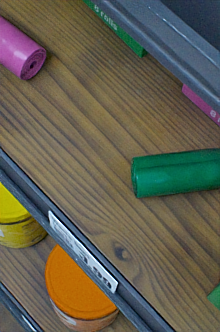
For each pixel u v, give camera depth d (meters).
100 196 0.381
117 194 0.382
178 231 0.374
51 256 0.539
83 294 0.527
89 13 0.442
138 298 0.352
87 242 0.364
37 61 0.404
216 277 0.363
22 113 0.403
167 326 0.346
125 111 0.409
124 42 0.433
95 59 0.425
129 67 0.424
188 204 0.382
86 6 0.445
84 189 0.382
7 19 0.435
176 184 0.363
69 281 0.531
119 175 0.388
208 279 0.362
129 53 0.429
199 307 0.355
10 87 0.411
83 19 0.439
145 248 0.368
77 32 0.434
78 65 0.422
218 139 0.404
